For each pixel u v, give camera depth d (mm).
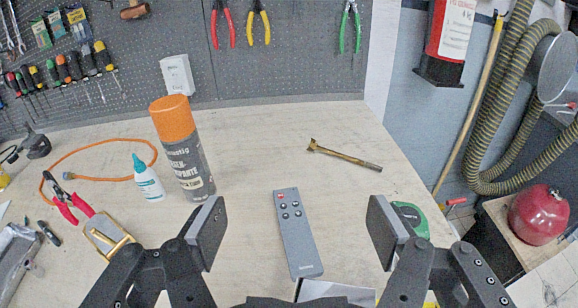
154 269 70
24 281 217
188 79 615
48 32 463
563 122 588
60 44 500
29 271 216
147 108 694
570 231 533
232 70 646
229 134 593
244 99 712
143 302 68
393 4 559
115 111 685
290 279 286
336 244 327
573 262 756
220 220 112
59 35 468
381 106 778
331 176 450
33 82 540
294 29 584
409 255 70
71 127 703
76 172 479
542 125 705
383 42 634
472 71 691
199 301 50
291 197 384
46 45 475
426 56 580
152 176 373
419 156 943
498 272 643
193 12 529
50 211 362
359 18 568
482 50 636
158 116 284
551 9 484
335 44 637
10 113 601
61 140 635
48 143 559
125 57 576
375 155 498
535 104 682
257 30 579
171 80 601
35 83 556
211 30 545
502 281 610
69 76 554
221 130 612
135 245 74
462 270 59
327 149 495
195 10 526
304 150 524
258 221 369
